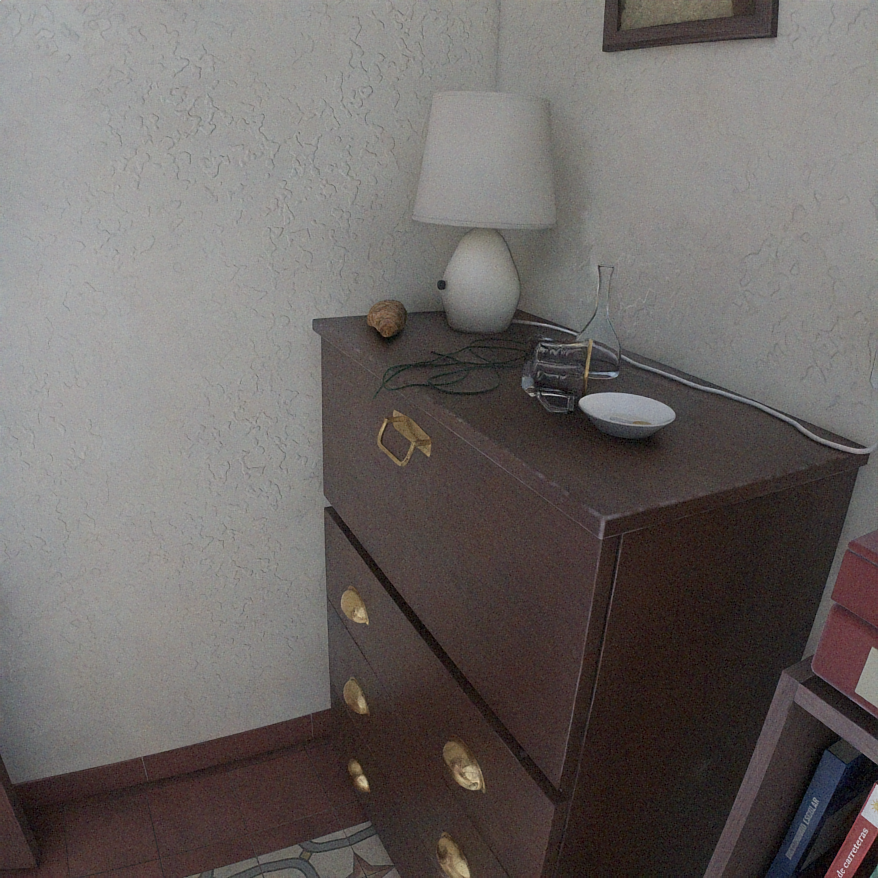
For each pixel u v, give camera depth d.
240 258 1.249
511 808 0.816
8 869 1.244
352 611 1.213
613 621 0.647
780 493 0.709
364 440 1.101
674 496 0.619
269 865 1.360
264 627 1.547
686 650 0.727
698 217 0.956
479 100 0.998
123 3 0.999
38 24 0.949
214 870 1.333
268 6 1.108
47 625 1.304
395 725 1.158
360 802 1.541
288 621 1.571
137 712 1.467
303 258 1.304
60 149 1.040
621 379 0.962
